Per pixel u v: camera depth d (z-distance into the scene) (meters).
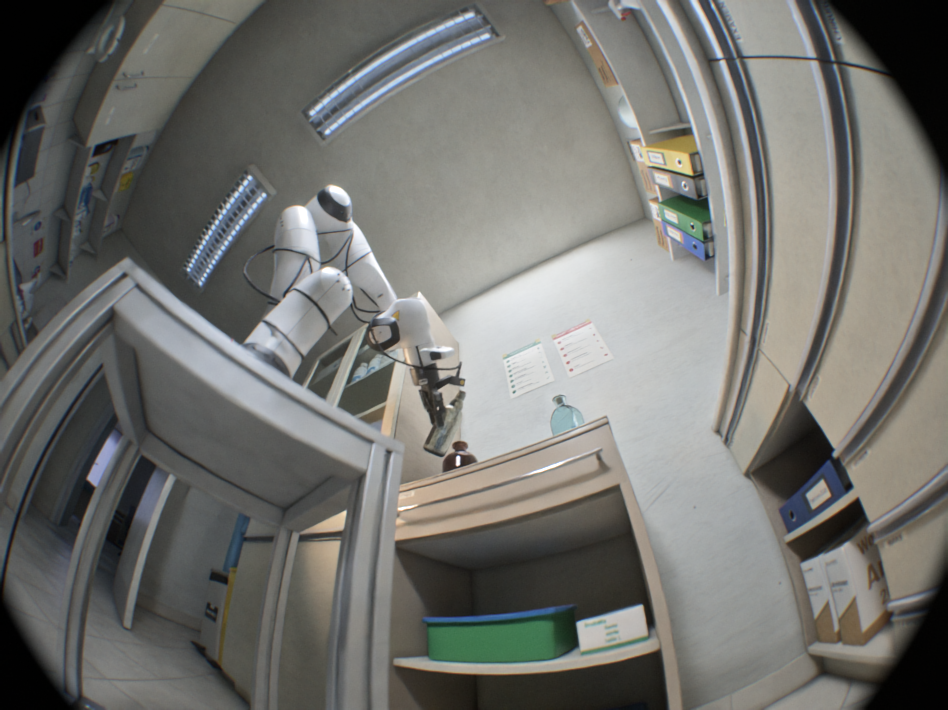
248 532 0.935
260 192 1.460
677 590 0.506
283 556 0.407
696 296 1.065
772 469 0.510
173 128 0.891
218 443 0.318
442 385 0.797
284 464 0.345
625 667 0.423
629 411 0.948
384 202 1.650
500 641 0.406
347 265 0.715
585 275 1.604
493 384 1.416
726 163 0.248
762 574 0.378
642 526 0.384
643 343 1.091
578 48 0.927
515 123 1.333
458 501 0.606
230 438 0.308
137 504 3.399
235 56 0.706
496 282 2.080
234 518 1.799
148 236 1.401
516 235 1.842
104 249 1.067
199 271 1.697
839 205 0.102
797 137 0.106
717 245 0.795
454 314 2.106
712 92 0.177
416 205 1.681
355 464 0.272
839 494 0.202
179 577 1.095
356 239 0.733
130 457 0.258
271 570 0.368
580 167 1.506
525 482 0.557
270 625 0.303
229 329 2.186
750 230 0.293
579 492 0.485
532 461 0.581
